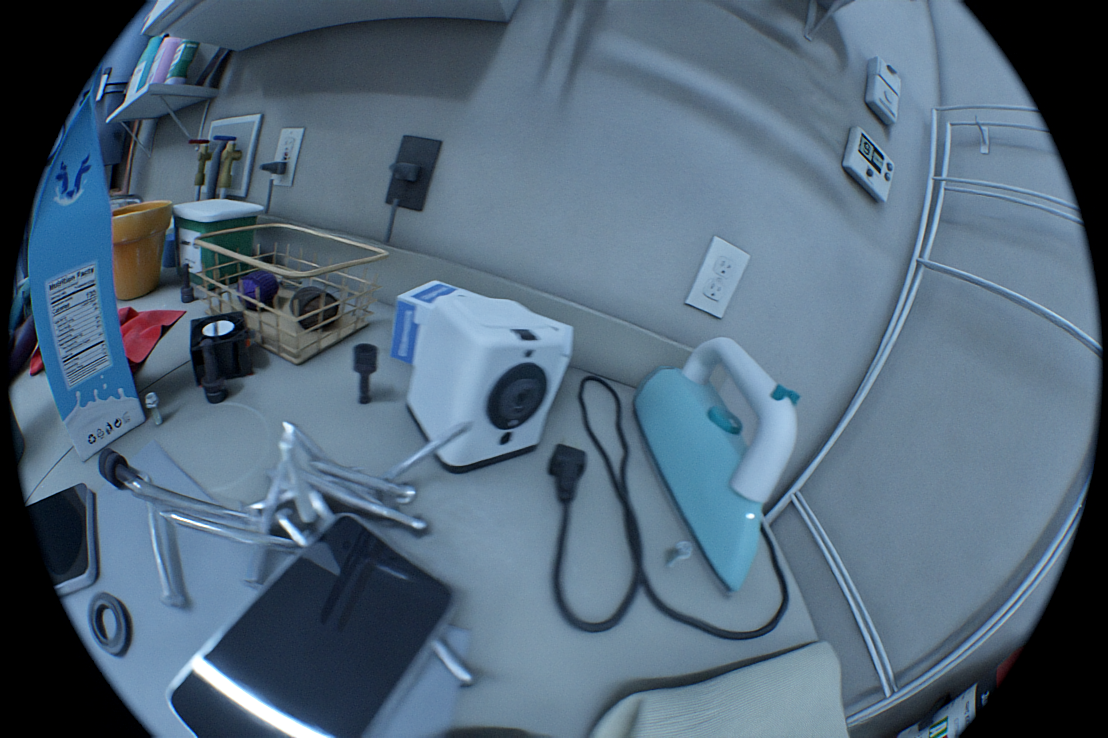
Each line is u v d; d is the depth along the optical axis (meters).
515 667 0.120
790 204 0.388
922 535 0.246
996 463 0.142
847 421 0.479
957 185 0.223
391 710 0.076
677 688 0.099
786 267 0.432
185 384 0.162
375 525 0.166
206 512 0.081
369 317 0.400
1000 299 0.162
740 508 0.212
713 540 0.217
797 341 0.482
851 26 0.186
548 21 0.297
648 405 0.375
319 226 0.443
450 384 0.215
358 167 0.402
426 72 0.337
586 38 0.309
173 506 0.061
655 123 0.363
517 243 0.451
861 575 0.334
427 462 0.230
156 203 0.189
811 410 0.538
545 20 0.297
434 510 0.195
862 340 0.466
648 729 0.074
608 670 0.128
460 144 0.391
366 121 0.368
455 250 0.459
